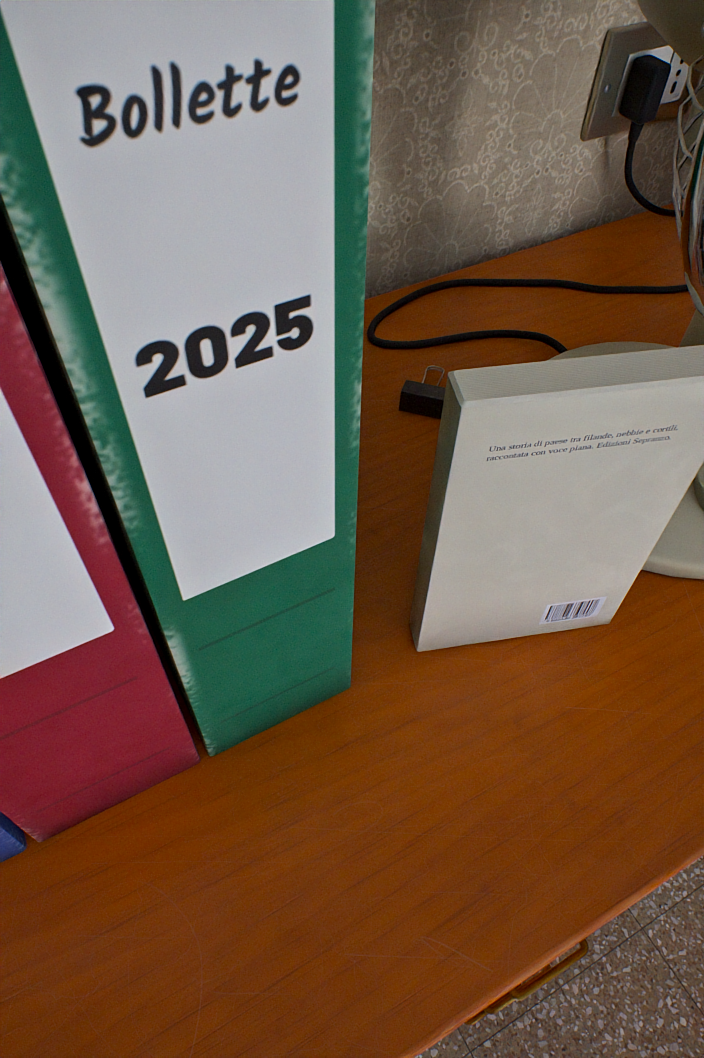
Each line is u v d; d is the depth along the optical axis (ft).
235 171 0.495
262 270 0.562
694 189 0.817
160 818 1.108
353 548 0.922
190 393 0.613
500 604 1.201
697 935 4.512
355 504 0.854
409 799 1.131
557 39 1.725
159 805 1.120
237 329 0.590
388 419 1.662
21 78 0.398
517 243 2.144
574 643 1.307
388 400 1.702
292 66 0.465
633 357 0.881
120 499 0.661
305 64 0.468
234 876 1.059
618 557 1.147
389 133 1.683
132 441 0.619
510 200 2.012
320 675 1.145
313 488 0.791
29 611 0.707
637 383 0.852
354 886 1.053
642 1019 4.238
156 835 1.092
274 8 0.436
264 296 0.580
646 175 2.209
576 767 1.166
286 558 0.862
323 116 0.498
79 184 0.452
